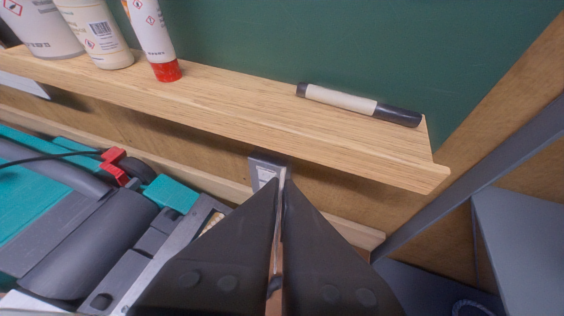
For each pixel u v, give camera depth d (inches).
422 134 8.03
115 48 9.50
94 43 9.01
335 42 8.18
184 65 10.82
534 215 9.78
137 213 16.71
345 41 8.04
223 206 19.59
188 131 17.49
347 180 15.12
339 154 6.80
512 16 6.11
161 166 22.81
